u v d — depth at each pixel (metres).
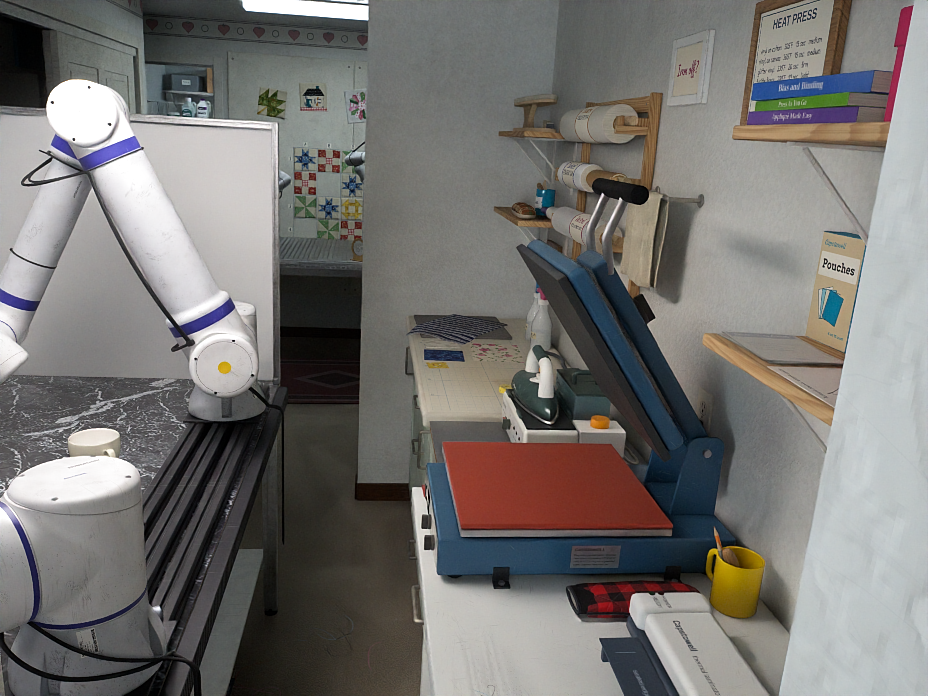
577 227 2.265
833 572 0.107
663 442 1.346
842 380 0.106
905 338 0.094
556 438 1.854
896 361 0.095
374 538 3.243
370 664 2.471
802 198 1.305
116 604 1.021
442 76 3.118
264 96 5.779
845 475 0.105
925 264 0.091
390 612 2.747
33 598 0.933
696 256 1.724
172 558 1.456
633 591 1.335
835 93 0.863
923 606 0.090
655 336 1.959
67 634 0.996
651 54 2.039
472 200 3.266
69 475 1.023
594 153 2.542
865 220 1.137
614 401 1.554
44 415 2.111
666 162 1.915
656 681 1.112
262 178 2.343
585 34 2.689
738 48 1.550
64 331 2.401
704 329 1.673
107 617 1.015
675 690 1.095
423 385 2.409
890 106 0.787
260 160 2.329
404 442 3.526
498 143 3.214
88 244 2.340
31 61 4.100
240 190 2.346
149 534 1.528
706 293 1.668
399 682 2.398
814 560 0.112
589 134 2.166
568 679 1.151
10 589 0.908
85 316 2.396
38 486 0.988
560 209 2.557
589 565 1.406
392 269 3.306
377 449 3.521
